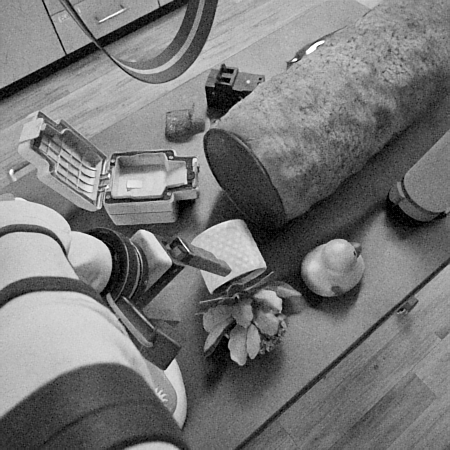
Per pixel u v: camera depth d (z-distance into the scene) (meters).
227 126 0.646
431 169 0.662
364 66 0.679
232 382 0.639
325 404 1.328
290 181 0.622
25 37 1.904
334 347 0.656
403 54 0.701
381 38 0.707
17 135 1.971
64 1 0.404
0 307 0.151
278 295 0.675
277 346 0.662
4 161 1.898
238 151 0.644
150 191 0.769
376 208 0.773
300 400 1.338
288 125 0.627
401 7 0.751
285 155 0.615
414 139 0.845
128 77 2.120
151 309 0.492
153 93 2.053
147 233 0.406
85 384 0.109
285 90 0.655
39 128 0.653
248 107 0.658
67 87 2.111
